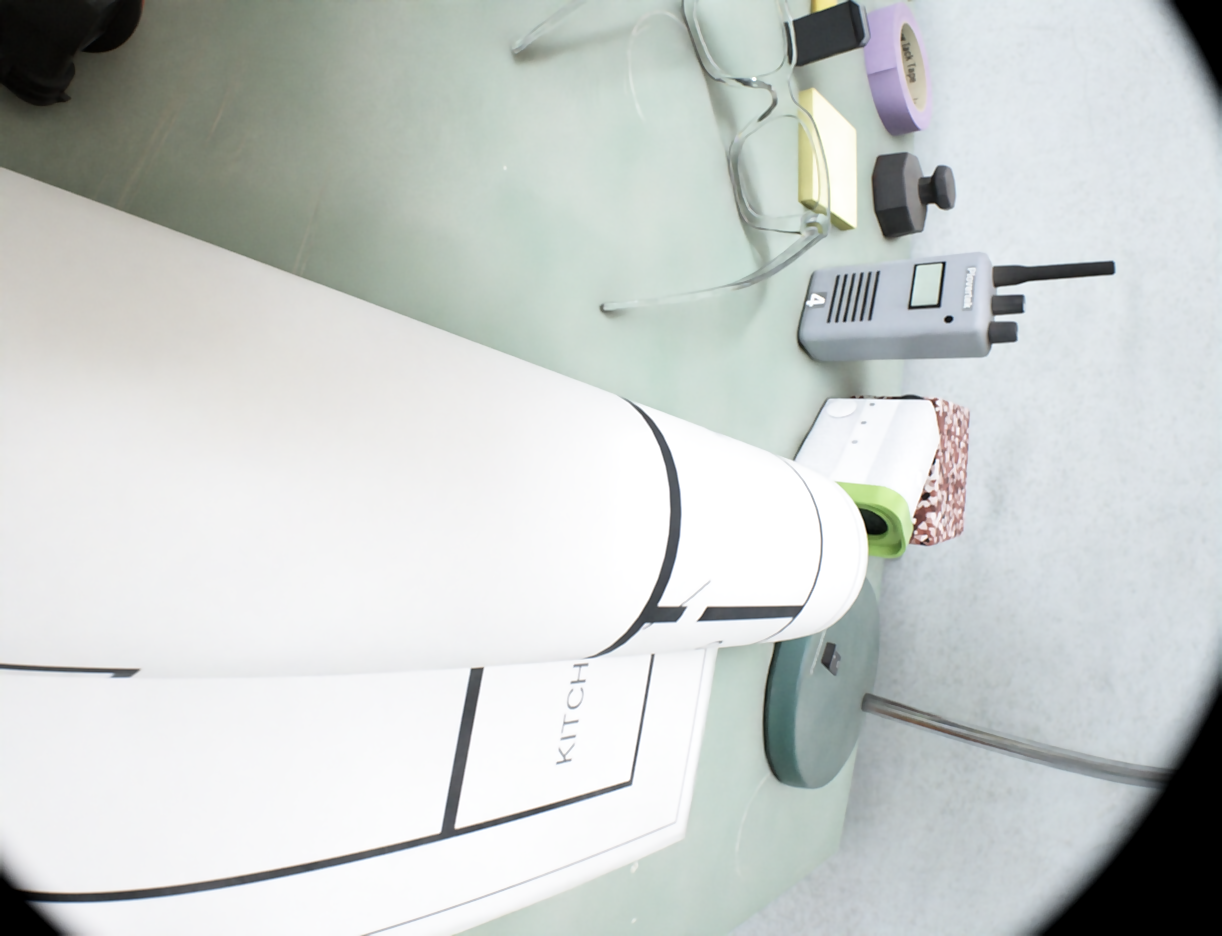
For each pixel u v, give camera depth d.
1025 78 0.565
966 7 0.622
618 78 0.276
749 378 0.358
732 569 0.205
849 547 0.277
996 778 0.457
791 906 0.535
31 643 0.086
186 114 0.156
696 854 0.331
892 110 0.509
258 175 0.170
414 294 0.205
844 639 0.402
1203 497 0.404
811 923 0.518
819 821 0.454
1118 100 0.499
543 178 0.245
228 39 0.162
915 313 0.349
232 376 0.100
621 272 0.278
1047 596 0.468
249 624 0.106
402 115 0.201
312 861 0.179
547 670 0.248
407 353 0.132
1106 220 0.494
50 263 0.085
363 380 0.119
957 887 0.449
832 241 0.441
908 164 0.490
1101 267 0.302
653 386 0.295
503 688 0.232
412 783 0.205
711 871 0.343
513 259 0.235
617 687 0.279
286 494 0.104
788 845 0.416
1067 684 0.441
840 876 0.515
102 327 0.087
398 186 0.201
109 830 0.141
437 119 0.210
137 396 0.089
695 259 0.319
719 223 0.335
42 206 0.090
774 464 0.256
